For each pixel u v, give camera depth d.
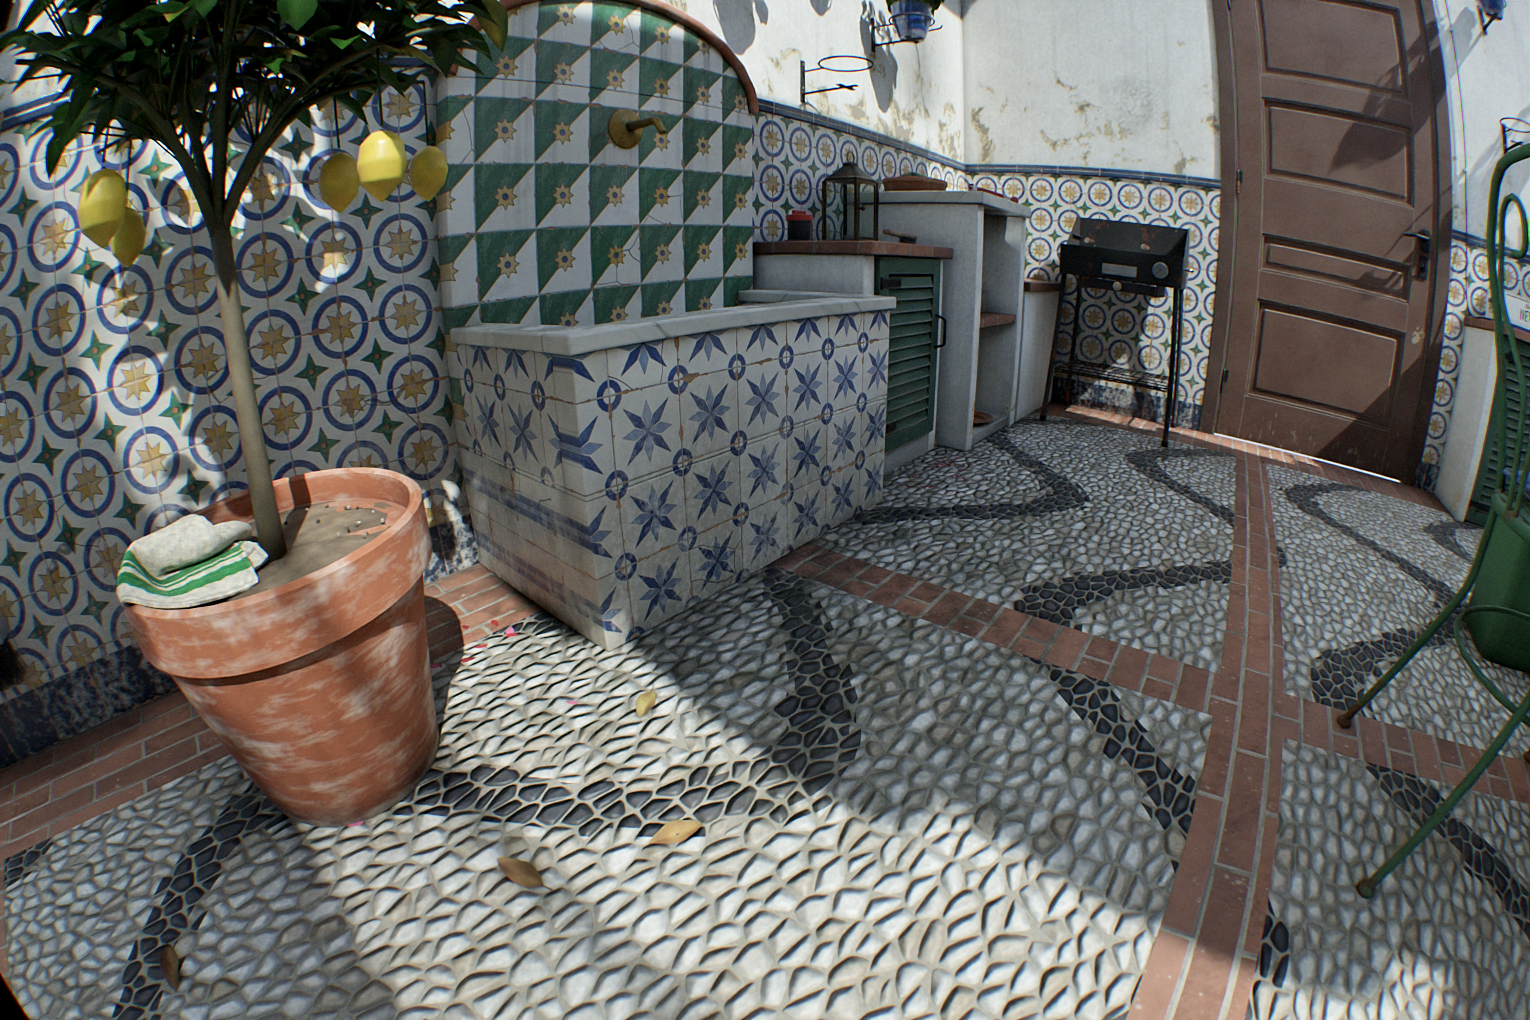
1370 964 0.358
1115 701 0.880
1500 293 0.408
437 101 0.957
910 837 0.675
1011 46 2.377
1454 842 0.445
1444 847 0.447
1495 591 0.775
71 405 0.548
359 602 0.547
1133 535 1.447
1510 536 0.739
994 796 0.727
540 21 1.011
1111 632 1.060
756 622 1.127
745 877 0.624
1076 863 0.610
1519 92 0.892
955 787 0.747
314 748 0.544
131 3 0.235
